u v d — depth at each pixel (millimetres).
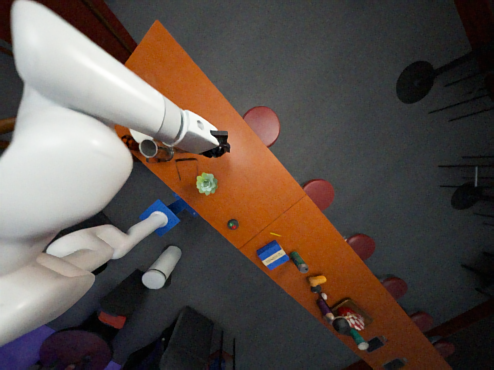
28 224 98
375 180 1693
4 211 84
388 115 1499
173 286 1707
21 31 74
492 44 959
